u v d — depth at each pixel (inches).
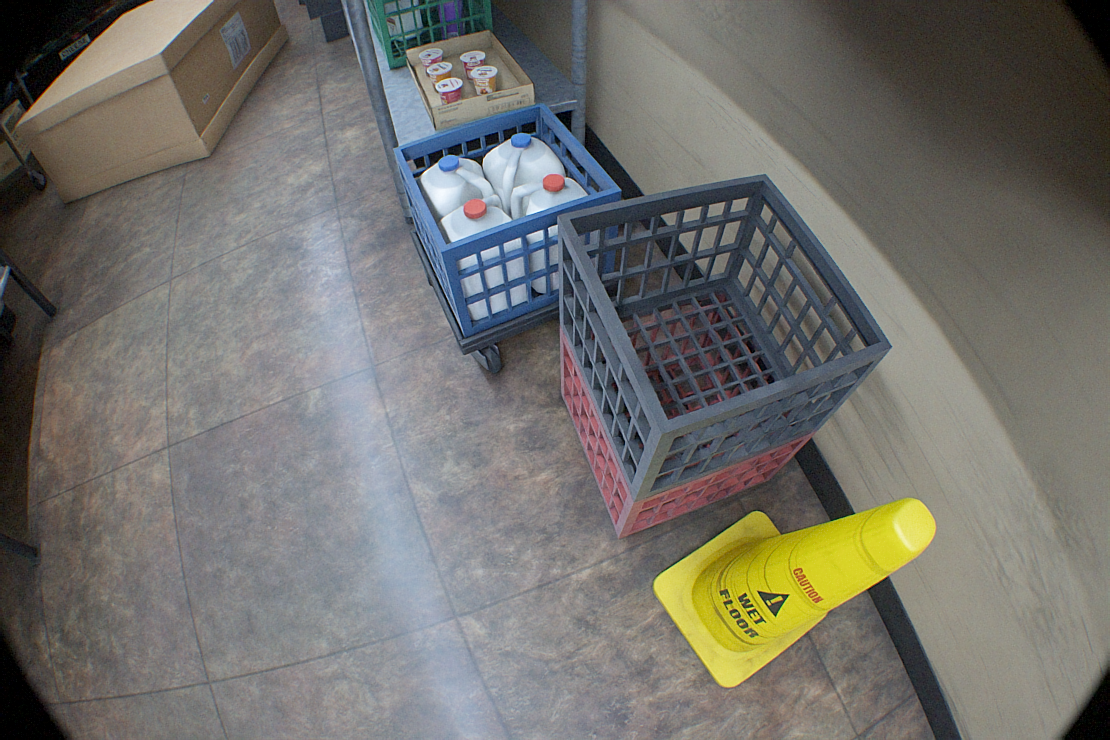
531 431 46.06
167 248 58.69
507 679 35.88
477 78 50.38
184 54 55.86
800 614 25.44
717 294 39.87
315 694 34.41
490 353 46.58
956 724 27.85
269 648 36.03
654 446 24.24
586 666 36.40
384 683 35.34
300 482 43.52
